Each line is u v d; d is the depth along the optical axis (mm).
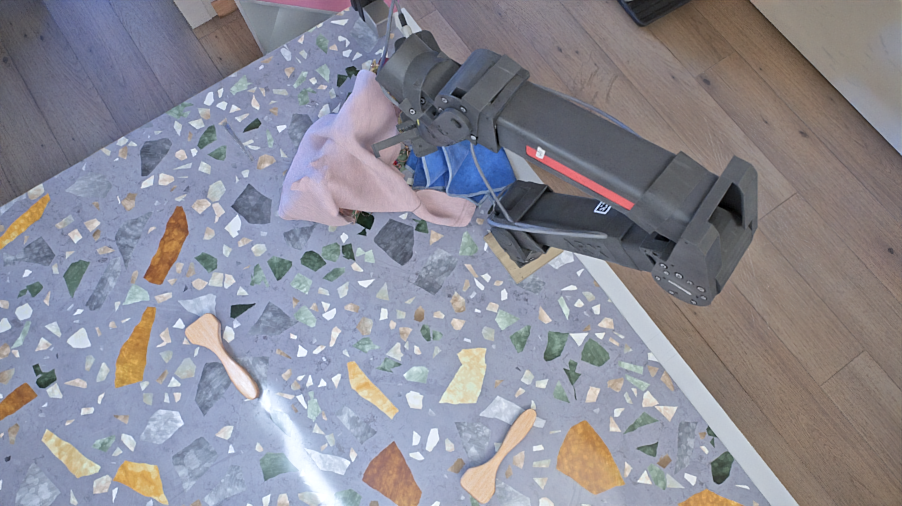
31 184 1741
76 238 856
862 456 1533
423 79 567
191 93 1823
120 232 858
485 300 831
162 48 1867
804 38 1814
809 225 1706
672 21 1895
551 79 1837
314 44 945
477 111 513
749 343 1613
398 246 852
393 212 867
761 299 1646
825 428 1552
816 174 1750
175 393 796
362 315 825
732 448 779
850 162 1760
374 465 771
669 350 814
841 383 1584
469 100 514
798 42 1840
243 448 776
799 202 1725
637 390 797
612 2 1915
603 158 484
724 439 782
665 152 478
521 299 831
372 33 950
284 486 764
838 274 1666
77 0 1917
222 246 852
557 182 1742
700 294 506
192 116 909
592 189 510
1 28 1887
